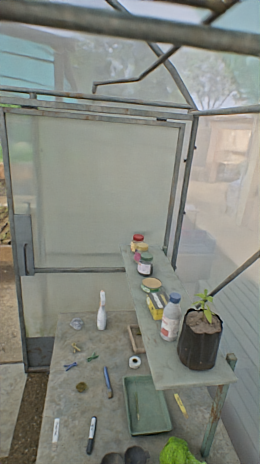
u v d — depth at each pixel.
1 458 1.631
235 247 1.257
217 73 1.218
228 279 1.222
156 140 1.654
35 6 0.364
